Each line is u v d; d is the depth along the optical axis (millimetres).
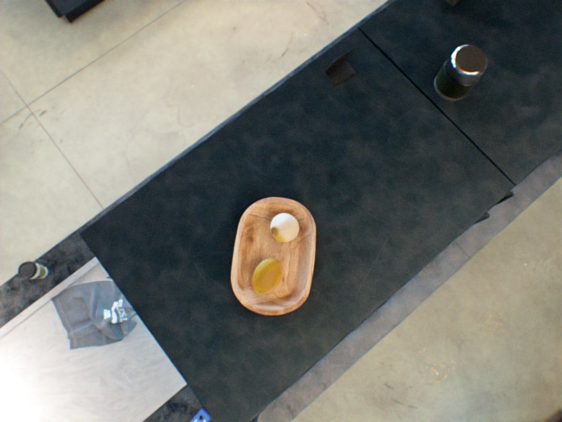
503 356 2376
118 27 2887
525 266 2498
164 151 2669
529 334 2405
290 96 1208
